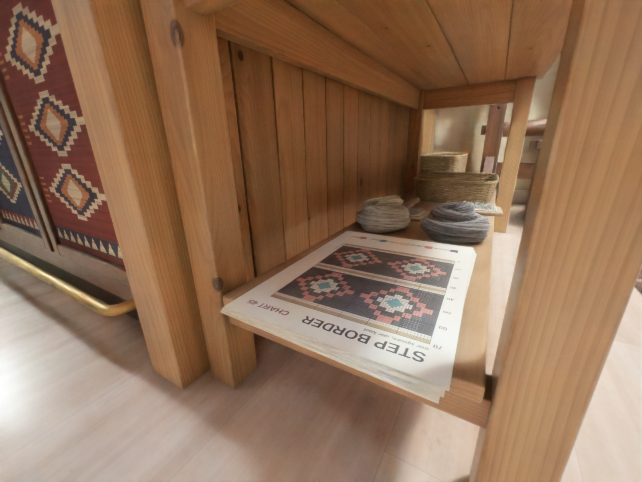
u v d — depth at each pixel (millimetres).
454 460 396
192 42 354
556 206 200
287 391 514
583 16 169
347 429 442
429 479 374
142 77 386
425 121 1851
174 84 363
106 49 347
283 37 520
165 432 444
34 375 564
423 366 284
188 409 483
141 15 374
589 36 169
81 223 648
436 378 269
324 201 864
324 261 547
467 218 629
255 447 419
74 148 555
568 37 200
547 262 213
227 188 435
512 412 261
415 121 1428
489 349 606
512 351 245
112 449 421
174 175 420
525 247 232
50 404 498
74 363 594
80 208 626
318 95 754
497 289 851
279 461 400
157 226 434
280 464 396
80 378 554
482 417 291
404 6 542
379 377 283
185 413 476
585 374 221
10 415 479
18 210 879
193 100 367
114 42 353
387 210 727
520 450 267
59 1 358
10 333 698
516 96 1199
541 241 211
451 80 1193
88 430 450
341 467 390
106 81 356
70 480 382
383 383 346
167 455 411
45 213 730
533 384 244
